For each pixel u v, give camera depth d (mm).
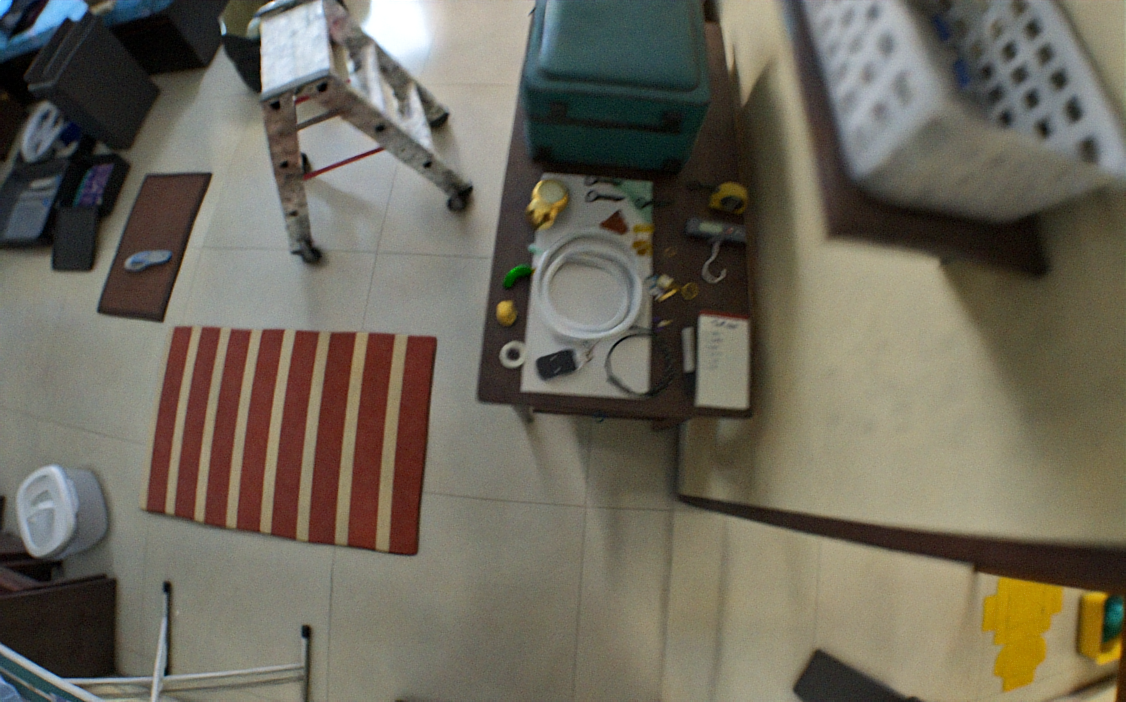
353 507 1503
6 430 1485
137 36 1719
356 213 1795
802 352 789
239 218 1782
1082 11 238
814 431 722
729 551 1513
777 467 844
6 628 855
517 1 2135
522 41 2055
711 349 941
